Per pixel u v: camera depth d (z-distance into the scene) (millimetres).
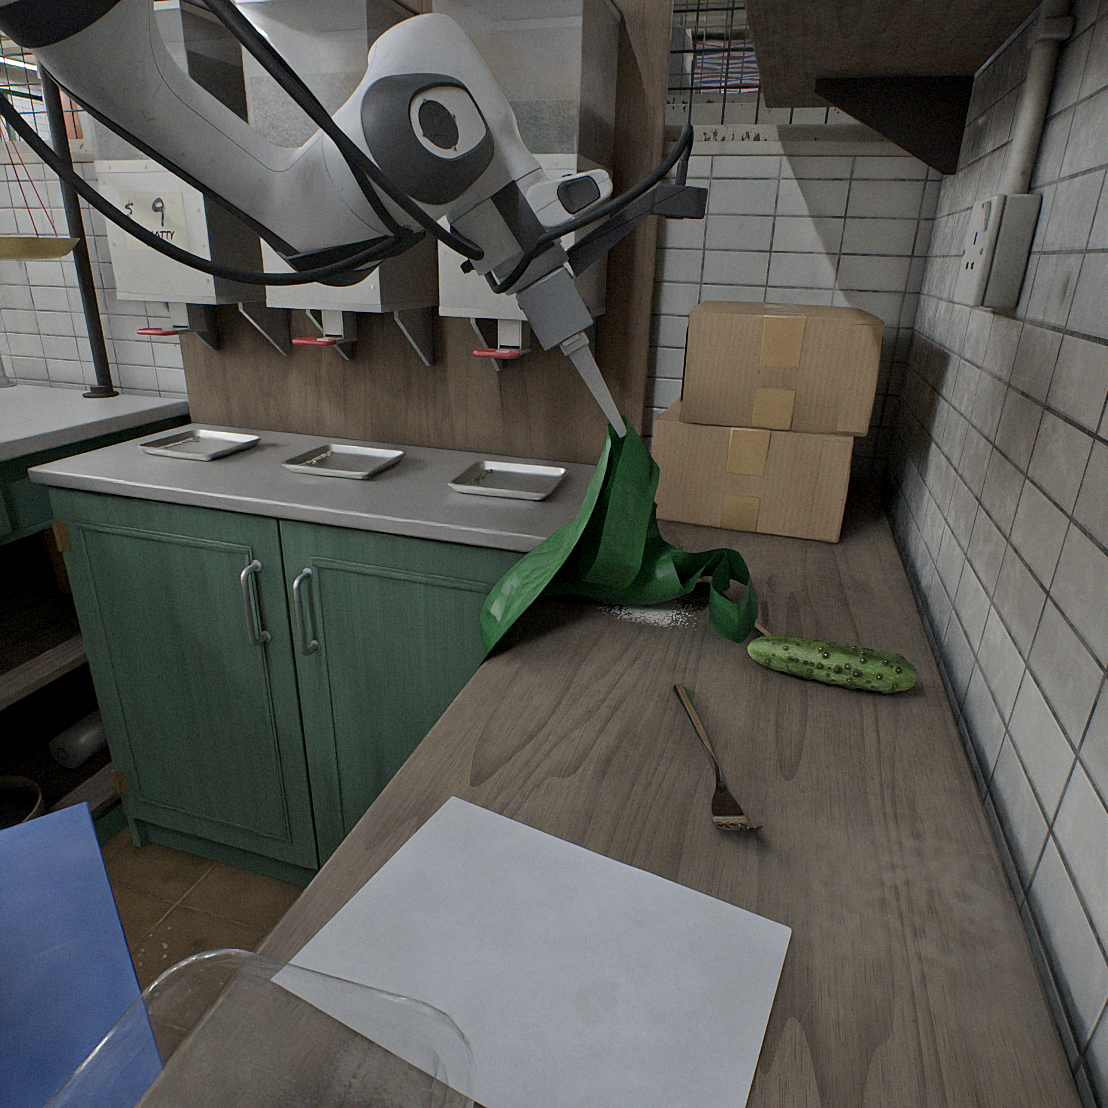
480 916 382
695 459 925
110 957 551
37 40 395
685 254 1164
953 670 646
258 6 1036
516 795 470
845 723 553
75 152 1413
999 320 652
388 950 362
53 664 1352
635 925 380
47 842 655
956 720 616
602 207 544
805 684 603
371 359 1340
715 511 938
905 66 795
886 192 1057
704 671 618
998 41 692
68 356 1594
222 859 1469
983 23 642
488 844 429
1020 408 563
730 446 903
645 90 1064
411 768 492
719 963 360
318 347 1363
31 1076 469
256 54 391
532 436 1302
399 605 1067
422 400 1339
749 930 378
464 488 1107
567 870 413
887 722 556
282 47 1191
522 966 356
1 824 1413
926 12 621
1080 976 353
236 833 1363
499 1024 328
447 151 503
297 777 1261
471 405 1315
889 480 1133
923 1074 312
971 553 641
